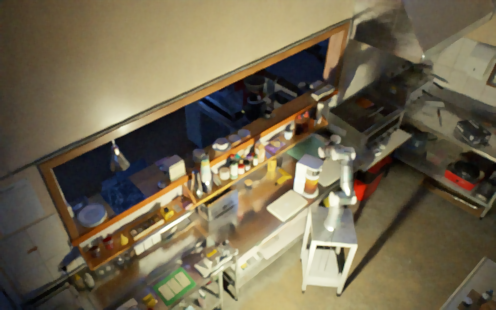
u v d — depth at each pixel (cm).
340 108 480.7
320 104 429.0
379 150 460.5
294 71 713.4
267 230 370.4
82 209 327.1
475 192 479.7
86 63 243.2
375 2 376.8
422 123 481.6
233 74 332.8
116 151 302.4
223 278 435.2
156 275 337.6
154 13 255.7
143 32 257.6
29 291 310.3
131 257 354.1
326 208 384.7
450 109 500.6
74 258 323.7
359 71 472.3
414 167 520.7
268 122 414.0
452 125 476.3
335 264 406.3
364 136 440.2
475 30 455.0
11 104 226.6
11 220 266.6
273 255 420.9
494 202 466.8
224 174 380.1
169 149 603.2
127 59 260.3
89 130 269.8
